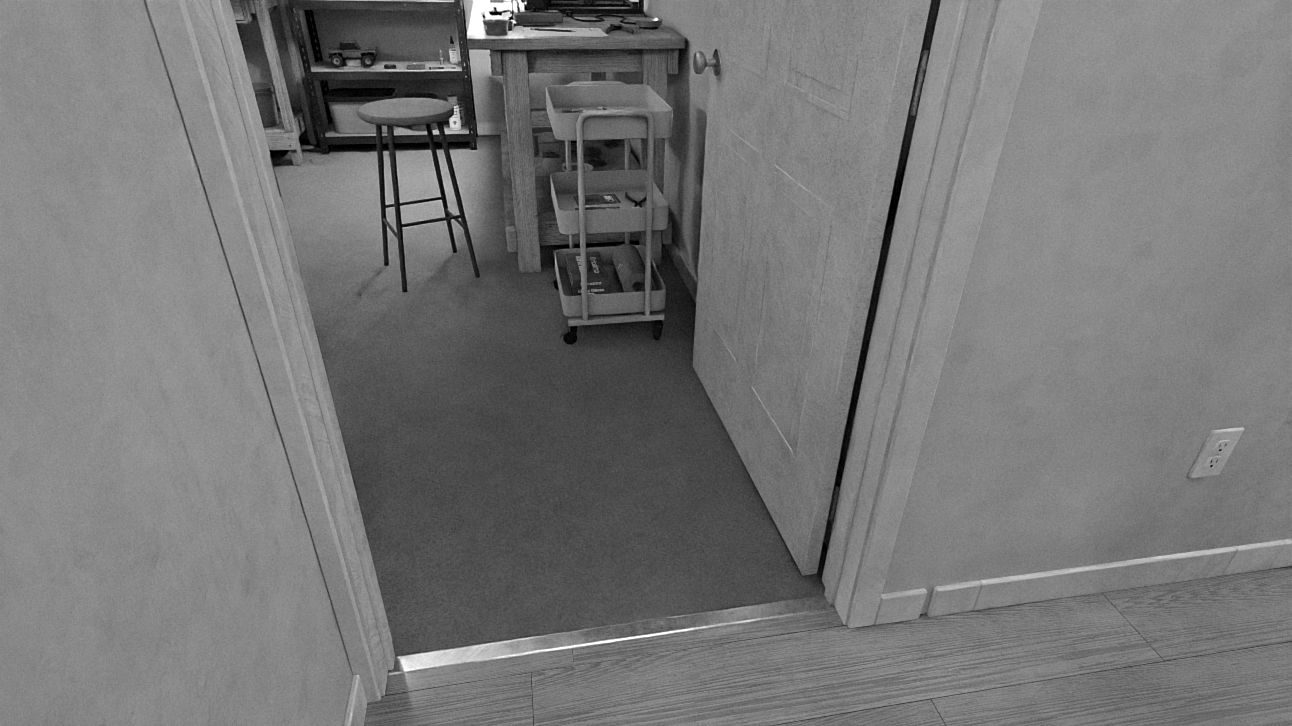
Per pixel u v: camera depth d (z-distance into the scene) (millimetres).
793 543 1611
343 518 1143
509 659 1400
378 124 2491
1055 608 1533
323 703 1105
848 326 1259
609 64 2620
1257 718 1334
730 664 1400
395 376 2254
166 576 676
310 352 1014
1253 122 1048
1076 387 1256
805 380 1453
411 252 3091
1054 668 1410
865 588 1417
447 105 2639
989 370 1199
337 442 1105
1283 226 1157
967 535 1408
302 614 1040
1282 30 983
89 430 577
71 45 598
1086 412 1293
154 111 726
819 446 1424
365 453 1928
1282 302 1242
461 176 4017
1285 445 1443
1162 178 1068
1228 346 1272
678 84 2766
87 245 595
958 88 971
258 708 862
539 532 1690
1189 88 1001
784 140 1446
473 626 1463
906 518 1350
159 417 685
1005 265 1096
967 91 953
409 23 4389
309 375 1025
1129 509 1459
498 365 2321
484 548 1644
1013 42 910
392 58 4469
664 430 2040
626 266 2532
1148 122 1016
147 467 657
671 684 1361
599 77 4197
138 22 711
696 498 1801
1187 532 1534
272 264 910
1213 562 1588
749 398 1806
